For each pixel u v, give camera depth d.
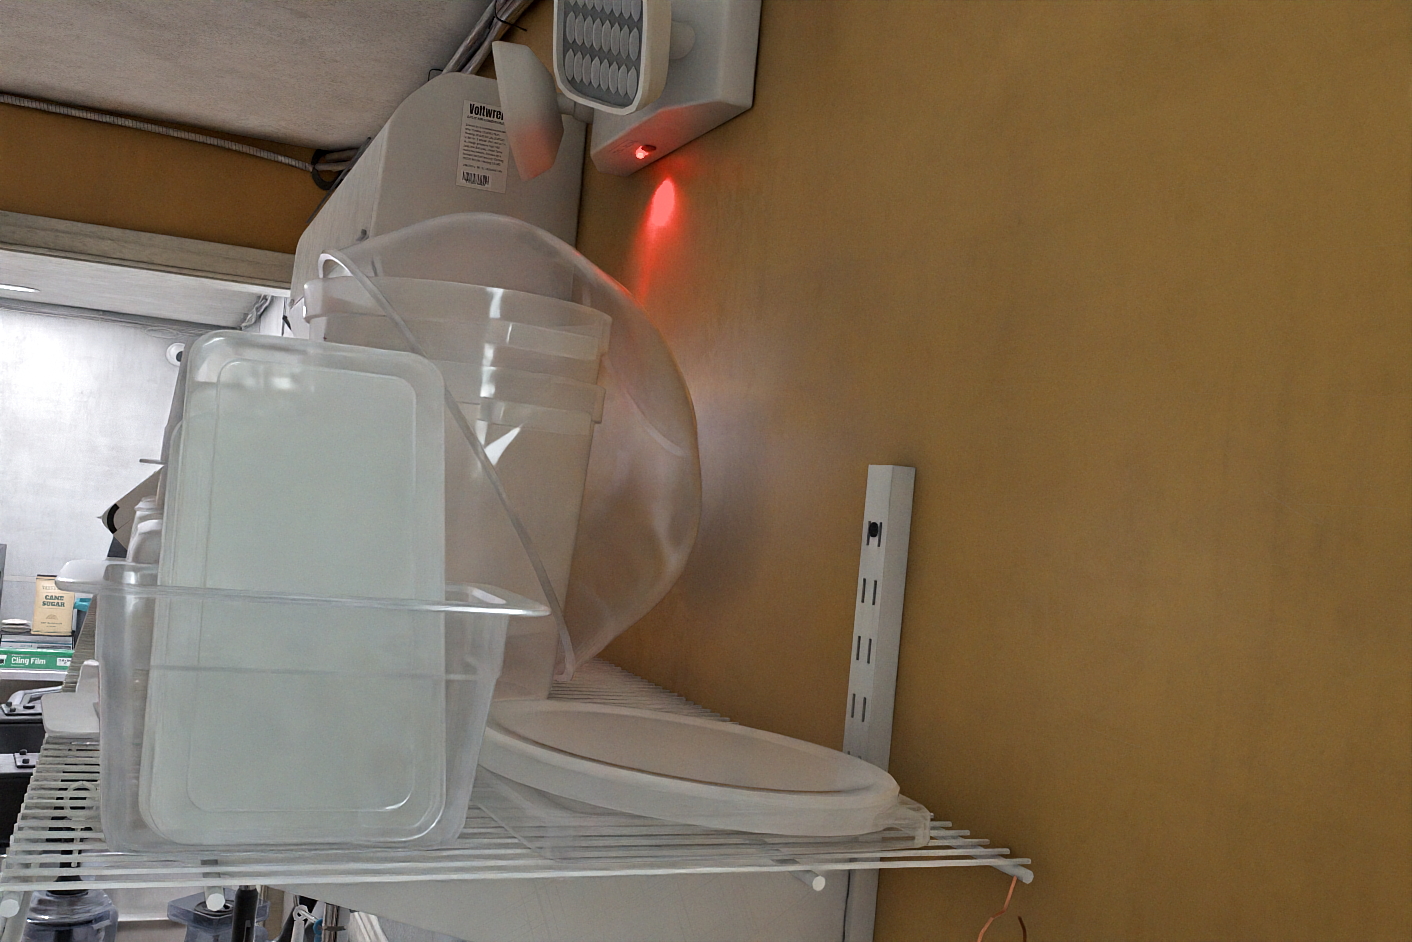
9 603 6.177
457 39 1.882
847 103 0.843
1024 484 0.638
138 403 6.373
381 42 1.927
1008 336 0.661
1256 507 0.504
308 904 2.220
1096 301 0.601
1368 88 0.475
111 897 3.060
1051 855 0.594
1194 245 0.547
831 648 0.797
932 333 0.726
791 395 0.878
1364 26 0.479
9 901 0.433
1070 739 0.590
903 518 0.726
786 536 0.865
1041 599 0.618
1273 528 0.496
